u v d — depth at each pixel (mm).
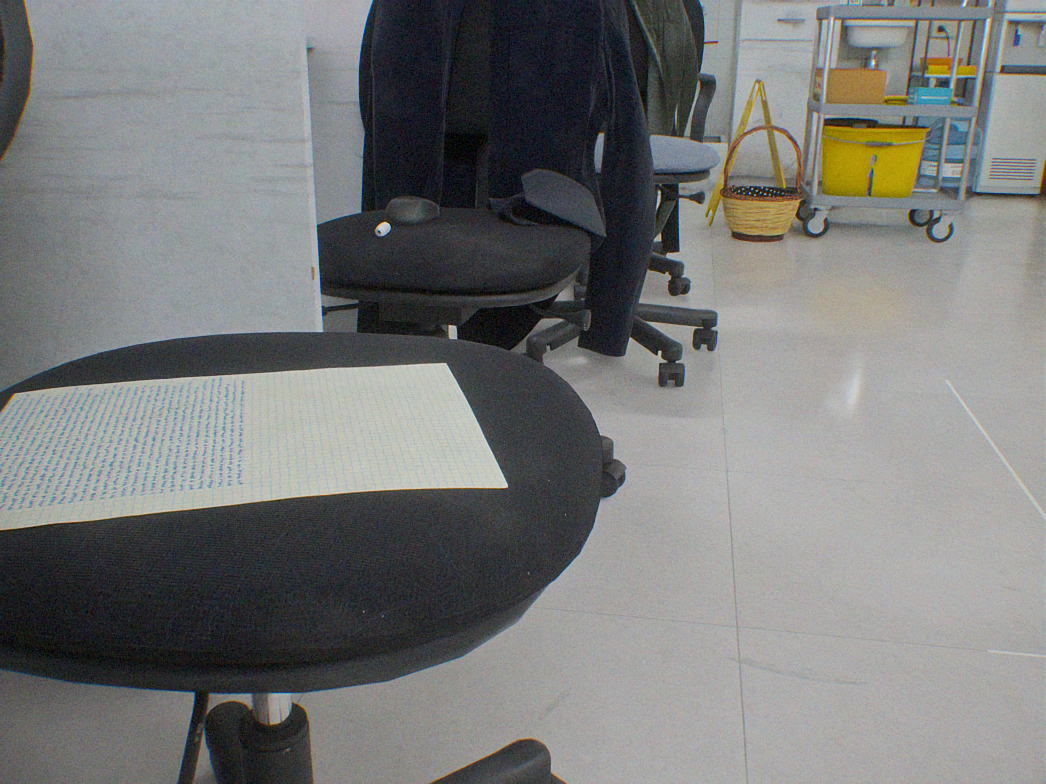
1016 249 3824
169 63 1031
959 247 3847
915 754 1117
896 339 2659
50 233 1114
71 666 489
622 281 1708
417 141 1714
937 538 1602
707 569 1499
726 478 1809
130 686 491
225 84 1029
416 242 1397
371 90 1733
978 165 5086
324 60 1841
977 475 1835
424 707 1185
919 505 1714
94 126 1066
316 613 459
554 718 1168
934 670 1266
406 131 1706
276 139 1039
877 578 1481
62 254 1121
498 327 1822
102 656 488
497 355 795
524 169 1693
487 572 498
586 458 639
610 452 1714
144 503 527
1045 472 1852
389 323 1776
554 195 1531
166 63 1032
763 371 2391
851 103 3839
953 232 4145
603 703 1196
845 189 4013
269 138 1040
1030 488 1785
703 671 1258
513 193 1720
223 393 679
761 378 2342
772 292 3132
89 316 1140
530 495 566
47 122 1073
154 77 1038
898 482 1802
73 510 521
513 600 501
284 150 1042
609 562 1516
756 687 1229
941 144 4157
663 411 2128
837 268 3470
